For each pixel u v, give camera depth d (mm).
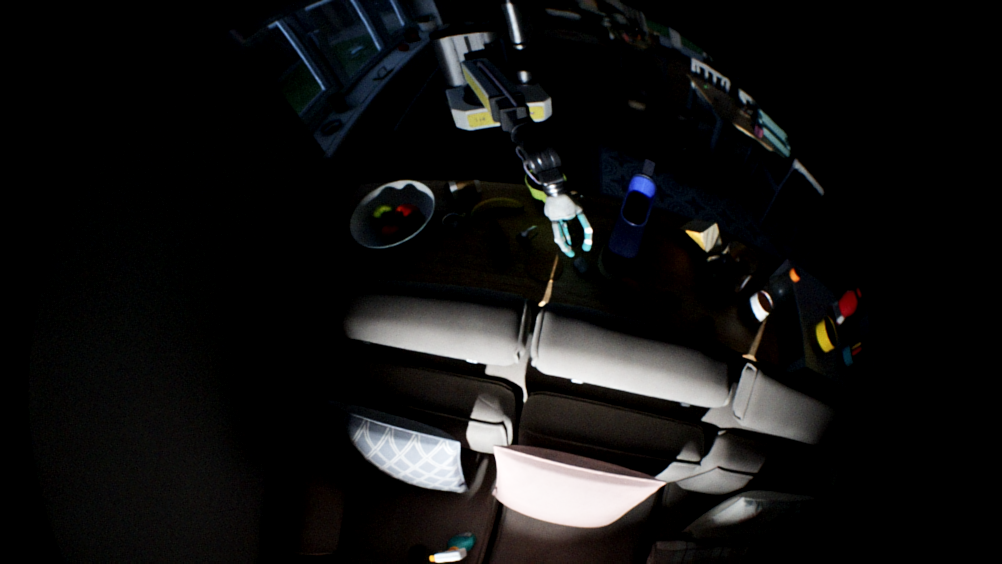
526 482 777
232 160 645
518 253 881
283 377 1164
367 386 929
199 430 807
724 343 708
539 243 874
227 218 727
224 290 807
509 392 875
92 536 365
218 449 892
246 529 1038
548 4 2024
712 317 728
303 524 1090
